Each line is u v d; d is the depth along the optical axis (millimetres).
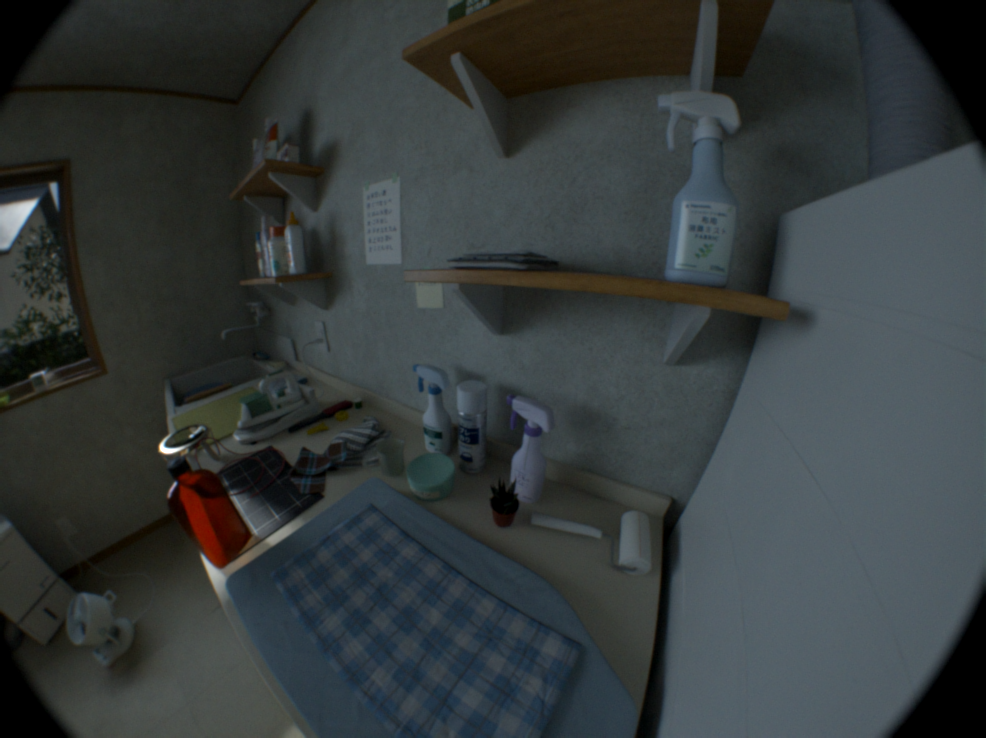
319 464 581
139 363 901
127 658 374
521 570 361
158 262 897
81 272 586
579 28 202
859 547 72
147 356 933
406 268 628
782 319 170
